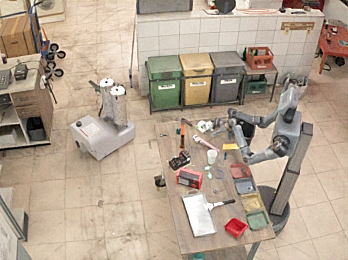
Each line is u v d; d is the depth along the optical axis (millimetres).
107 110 4131
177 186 2807
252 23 4374
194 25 4267
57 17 6397
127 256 3268
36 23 5030
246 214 2587
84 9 6838
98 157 4020
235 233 2453
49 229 3431
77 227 3467
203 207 2670
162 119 4591
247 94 4801
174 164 2888
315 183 3903
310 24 4484
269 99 4922
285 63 4932
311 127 2603
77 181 3874
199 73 4329
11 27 4646
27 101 3636
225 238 2488
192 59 4399
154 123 4537
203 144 3096
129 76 5118
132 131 4229
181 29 4277
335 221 3541
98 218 3554
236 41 4537
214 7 6425
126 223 3525
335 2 6066
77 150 4193
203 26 4298
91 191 3786
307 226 3509
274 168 4057
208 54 4613
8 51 4689
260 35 4526
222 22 4299
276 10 4382
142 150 4217
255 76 5016
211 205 2649
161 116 4634
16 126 4305
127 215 3592
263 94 4836
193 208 2662
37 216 3530
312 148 4284
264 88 4787
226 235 2505
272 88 5100
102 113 4653
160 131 3226
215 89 4577
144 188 3836
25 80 3601
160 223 3537
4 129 4264
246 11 4338
